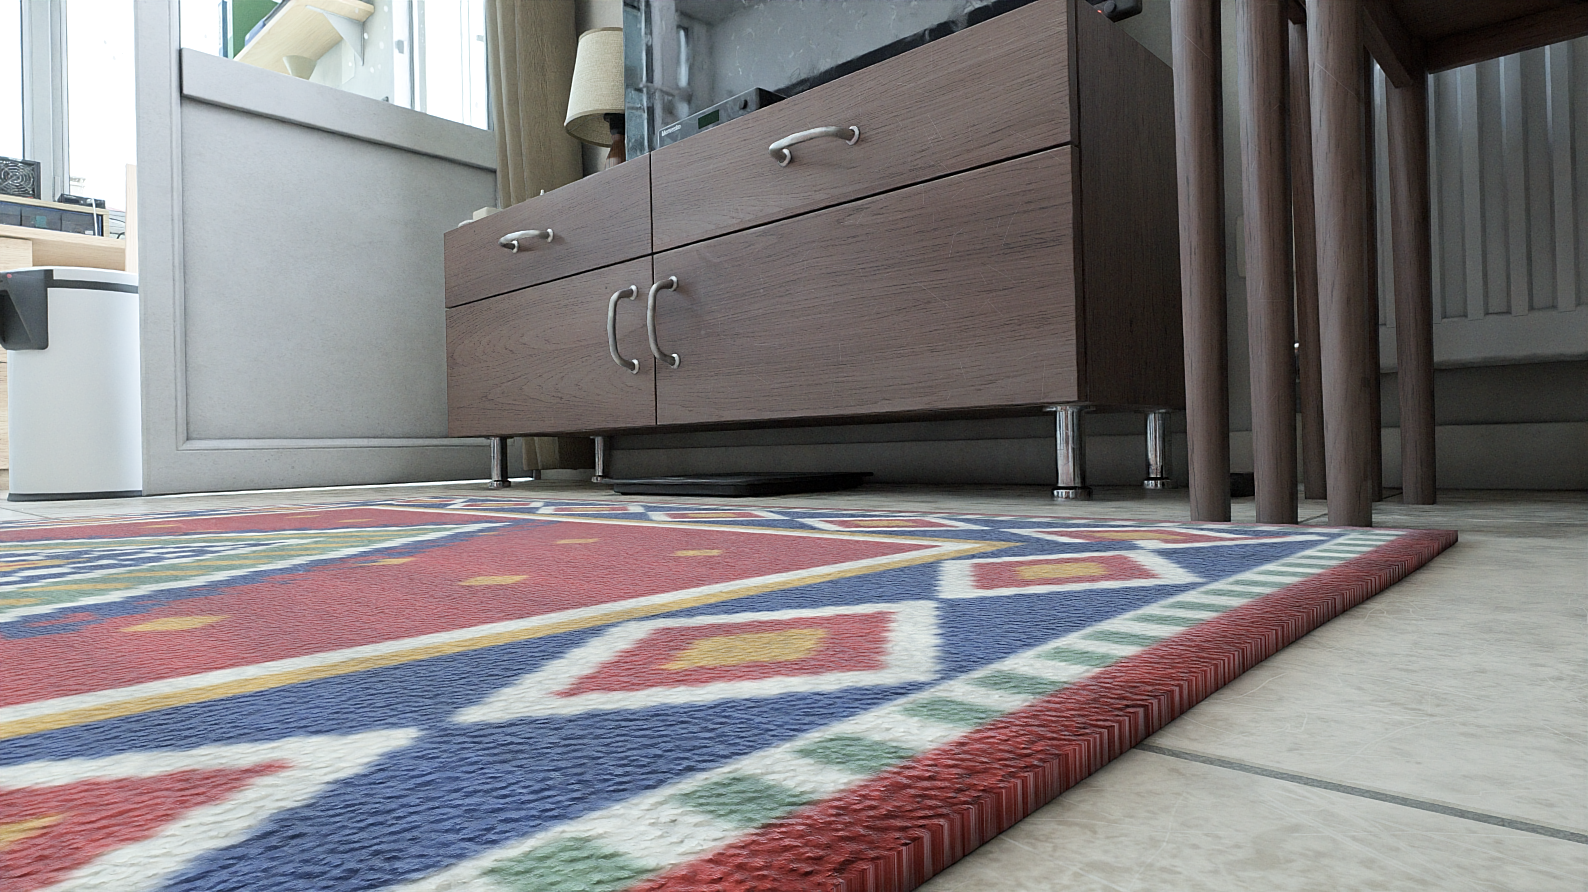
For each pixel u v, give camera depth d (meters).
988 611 0.297
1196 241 0.643
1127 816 0.149
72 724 0.194
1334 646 0.264
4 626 0.316
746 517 0.735
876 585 0.359
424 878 0.119
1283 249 0.605
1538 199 0.833
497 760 0.164
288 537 0.654
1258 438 0.617
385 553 0.527
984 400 0.930
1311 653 0.256
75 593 0.393
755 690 0.207
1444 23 0.745
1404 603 0.328
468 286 1.677
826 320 1.076
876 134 1.022
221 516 0.930
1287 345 0.608
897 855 0.123
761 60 1.432
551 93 1.978
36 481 1.635
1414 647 0.260
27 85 3.072
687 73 1.555
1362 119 0.588
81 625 0.314
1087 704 0.190
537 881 0.117
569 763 0.161
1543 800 0.151
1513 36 0.740
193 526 0.793
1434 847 0.135
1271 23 0.607
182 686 0.224
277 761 0.167
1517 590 0.349
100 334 1.668
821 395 1.082
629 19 1.665
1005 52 0.909
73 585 0.420
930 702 0.194
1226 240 1.136
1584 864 0.128
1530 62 0.835
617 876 0.118
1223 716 0.200
